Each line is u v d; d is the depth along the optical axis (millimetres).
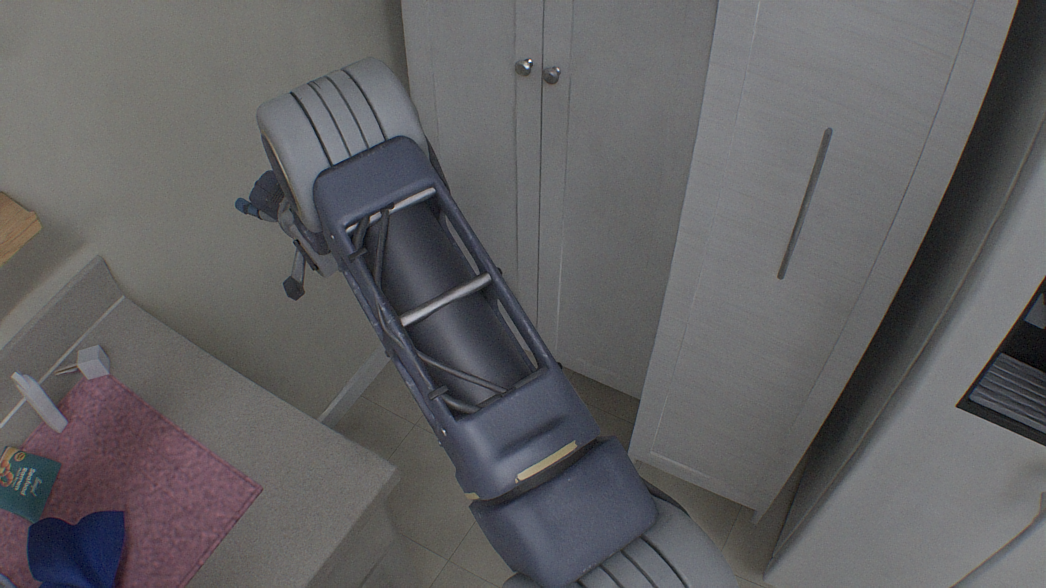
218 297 1417
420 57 1502
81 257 1050
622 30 1226
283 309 1640
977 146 1037
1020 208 704
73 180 980
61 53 863
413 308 427
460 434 399
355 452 959
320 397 1931
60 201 970
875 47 850
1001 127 887
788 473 1561
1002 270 766
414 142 456
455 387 423
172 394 1014
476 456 396
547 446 394
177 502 888
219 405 1004
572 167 1516
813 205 1080
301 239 753
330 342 1879
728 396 1502
